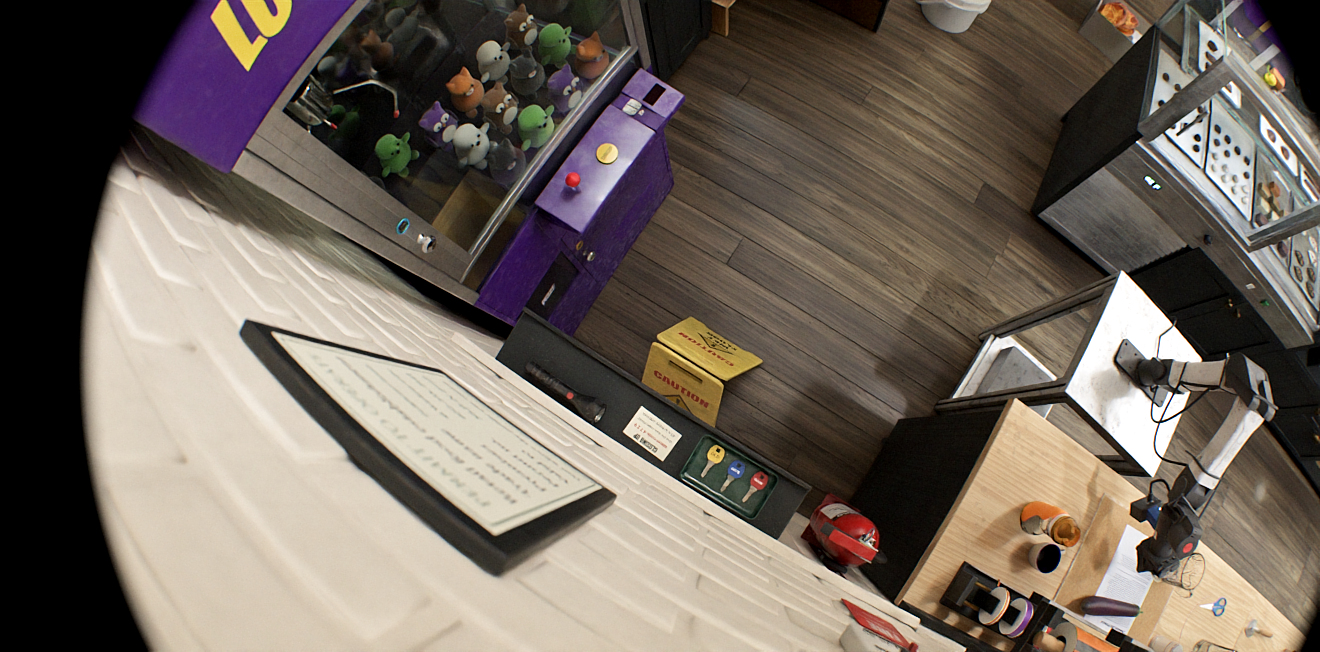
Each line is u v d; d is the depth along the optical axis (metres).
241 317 0.314
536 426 0.753
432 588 0.224
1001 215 2.102
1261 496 1.947
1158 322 1.135
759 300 2.057
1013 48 2.212
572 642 0.255
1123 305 1.139
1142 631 1.024
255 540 0.153
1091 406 1.111
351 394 0.320
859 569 1.423
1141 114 1.275
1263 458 1.972
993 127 2.152
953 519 1.067
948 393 2.018
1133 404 1.111
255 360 0.277
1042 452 1.082
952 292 2.063
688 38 2.007
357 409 0.306
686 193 2.106
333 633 0.140
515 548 0.285
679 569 0.508
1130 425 1.105
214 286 0.314
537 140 1.236
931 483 1.285
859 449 1.995
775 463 1.990
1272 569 1.893
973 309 2.055
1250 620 1.012
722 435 0.975
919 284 2.066
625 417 0.990
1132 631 1.026
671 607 0.389
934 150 2.134
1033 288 2.067
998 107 2.166
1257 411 0.699
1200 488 0.793
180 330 0.217
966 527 1.065
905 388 2.020
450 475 0.321
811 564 0.923
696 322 1.981
